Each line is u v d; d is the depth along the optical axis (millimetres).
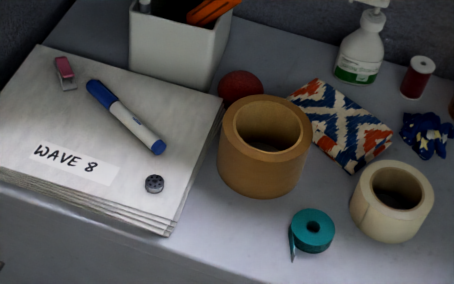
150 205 742
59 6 996
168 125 822
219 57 913
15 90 832
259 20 1029
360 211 764
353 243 765
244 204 784
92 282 866
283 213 782
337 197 806
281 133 823
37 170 756
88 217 749
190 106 847
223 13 808
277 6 1000
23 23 902
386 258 757
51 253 845
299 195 802
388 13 949
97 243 790
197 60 841
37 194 762
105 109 828
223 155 778
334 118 856
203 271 743
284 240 758
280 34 993
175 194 756
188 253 733
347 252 757
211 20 817
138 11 849
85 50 925
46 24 972
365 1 846
